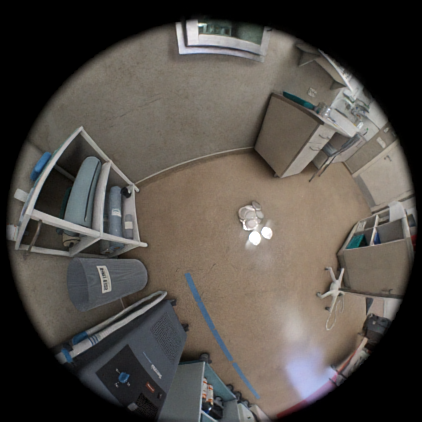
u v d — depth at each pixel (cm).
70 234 26.0
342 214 88.6
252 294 68.8
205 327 61.0
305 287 67.0
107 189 76.5
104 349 9.9
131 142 54.4
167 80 26.9
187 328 54.3
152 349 22.8
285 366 39.1
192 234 83.2
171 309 54.4
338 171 117.9
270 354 48.0
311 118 34.3
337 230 82.0
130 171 76.3
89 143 31.7
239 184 97.2
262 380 35.0
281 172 88.5
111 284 36.2
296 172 92.9
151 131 55.0
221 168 103.6
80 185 30.2
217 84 36.8
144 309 33.8
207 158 104.0
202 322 62.4
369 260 33.5
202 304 67.1
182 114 52.5
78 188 29.2
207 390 23.6
